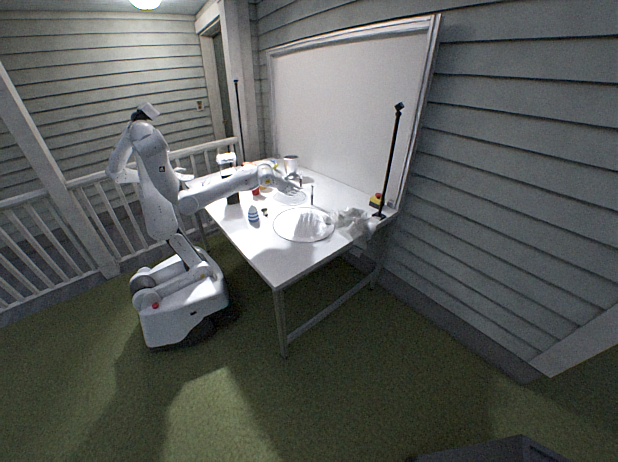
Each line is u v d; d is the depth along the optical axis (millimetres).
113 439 846
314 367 1185
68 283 1566
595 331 660
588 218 605
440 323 1313
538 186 693
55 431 841
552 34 513
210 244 2156
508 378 1015
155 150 685
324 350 1271
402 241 1358
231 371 1167
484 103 739
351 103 1199
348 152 1375
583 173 582
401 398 1009
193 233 2317
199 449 847
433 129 957
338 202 1294
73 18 1480
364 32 914
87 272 1654
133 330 1356
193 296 1172
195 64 2308
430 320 1375
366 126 1188
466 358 1140
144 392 1039
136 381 1083
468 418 893
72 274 1789
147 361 1186
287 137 1820
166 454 820
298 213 1201
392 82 959
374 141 1188
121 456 796
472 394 978
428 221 1155
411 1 773
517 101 655
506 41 613
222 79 2440
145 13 1779
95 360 1161
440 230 1124
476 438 822
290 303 1576
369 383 1090
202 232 1923
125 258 1827
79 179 1341
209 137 2881
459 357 1151
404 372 1120
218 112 2754
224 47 1572
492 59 662
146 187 893
